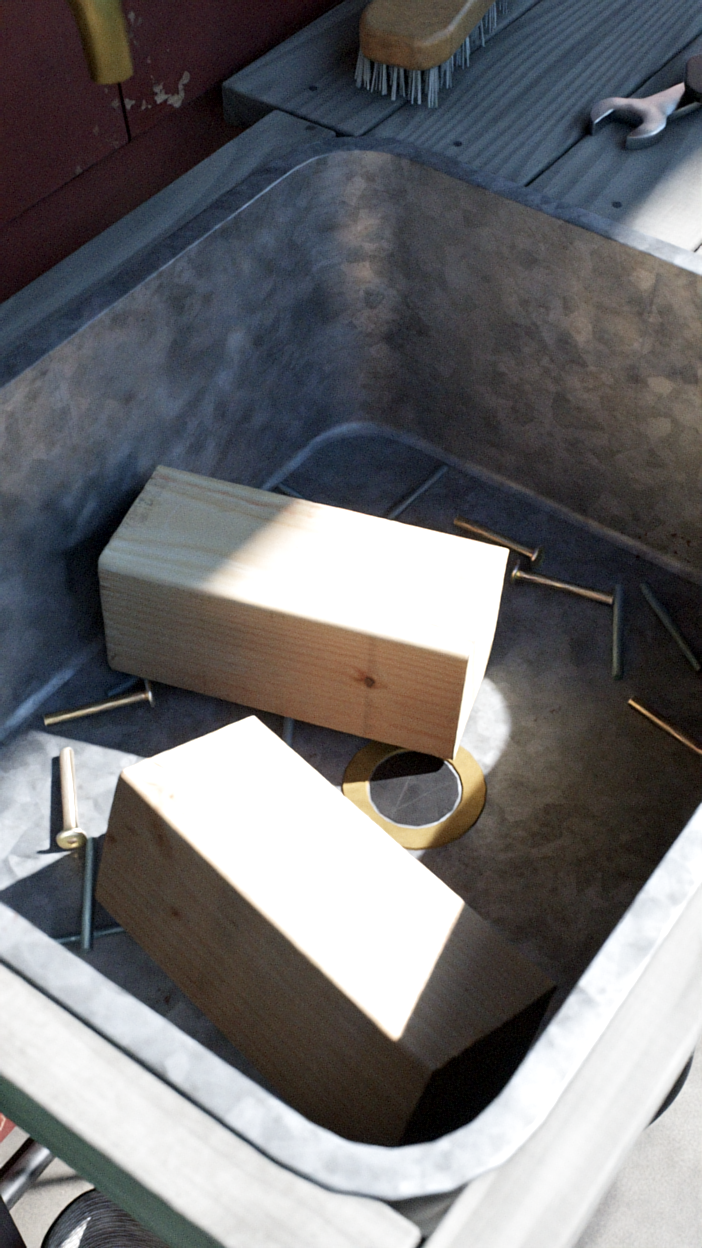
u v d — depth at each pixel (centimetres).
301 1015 65.5
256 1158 49.9
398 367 98.3
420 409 99.4
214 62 95.1
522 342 90.8
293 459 99.9
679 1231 136.4
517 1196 49.0
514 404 94.2
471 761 84.1
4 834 81.3
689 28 98.3
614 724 85.9
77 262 82.0
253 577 80.4
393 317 95.9
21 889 79.1
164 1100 51.2
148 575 80.4
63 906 78.4
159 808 69.3
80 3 58.3
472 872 79.6
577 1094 51.3
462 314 92.4
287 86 93.7
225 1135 50.4
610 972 53.9
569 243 84.6
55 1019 53.2
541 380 91.7
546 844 80.7
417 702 80.7
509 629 90.6
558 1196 49.0
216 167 87.9
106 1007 53.1
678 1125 142.8
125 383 82.6
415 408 99.7
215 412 90.7
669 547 93.3
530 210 84.8
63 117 86.6
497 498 97.8
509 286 88.9
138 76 90.1
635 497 92.6
